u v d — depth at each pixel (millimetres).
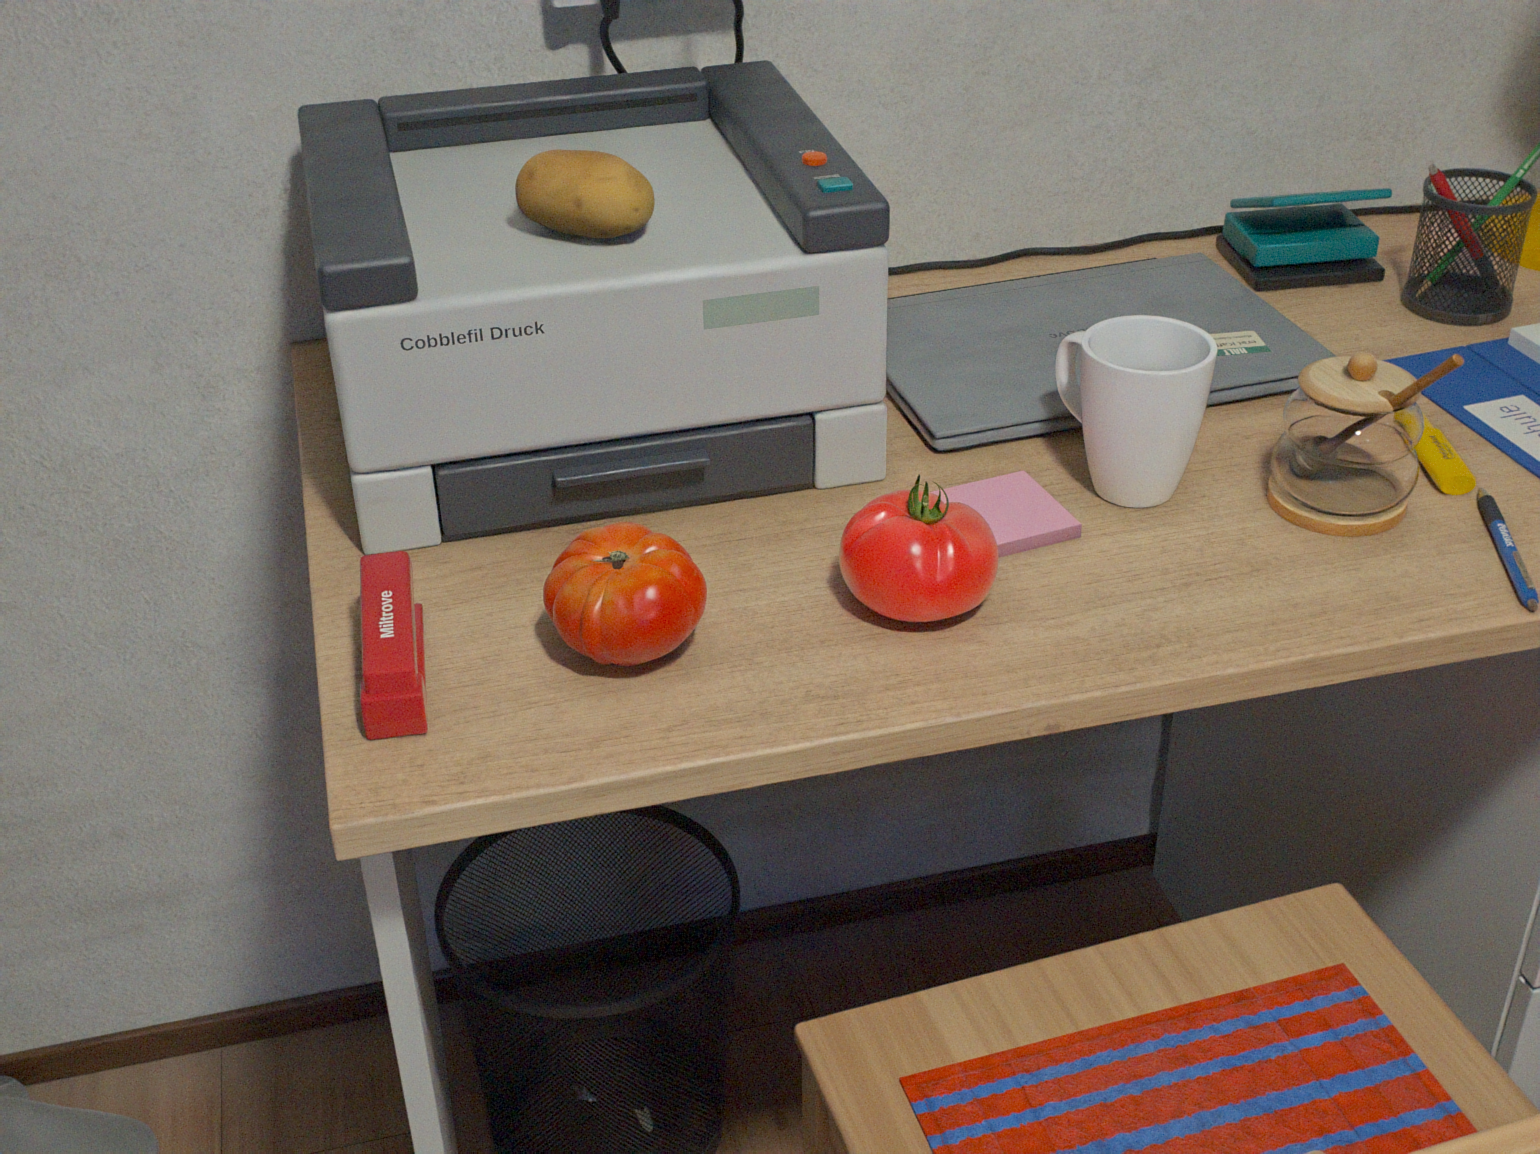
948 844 1913
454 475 1146
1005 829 1922
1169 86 1509
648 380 1146
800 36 1408
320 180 1169
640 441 1170
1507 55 1573
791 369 1167
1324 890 1309
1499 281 1433
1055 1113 1140
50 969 1708
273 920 1743
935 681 1042
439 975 1820
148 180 1344
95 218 1349
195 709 1596
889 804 1861
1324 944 1264
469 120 1293
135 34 1288
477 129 1299
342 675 1058
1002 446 1269
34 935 1683
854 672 1051
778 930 1901
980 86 1467
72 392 1416
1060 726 1035
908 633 1082
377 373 1098
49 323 1383
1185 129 1534
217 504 1497
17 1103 1607
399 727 1003
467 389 1119
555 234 1165
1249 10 1490
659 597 1017
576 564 1041
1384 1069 1165
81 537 1483
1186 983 1236
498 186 1237
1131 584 1121
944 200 1513
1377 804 1485
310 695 1618
